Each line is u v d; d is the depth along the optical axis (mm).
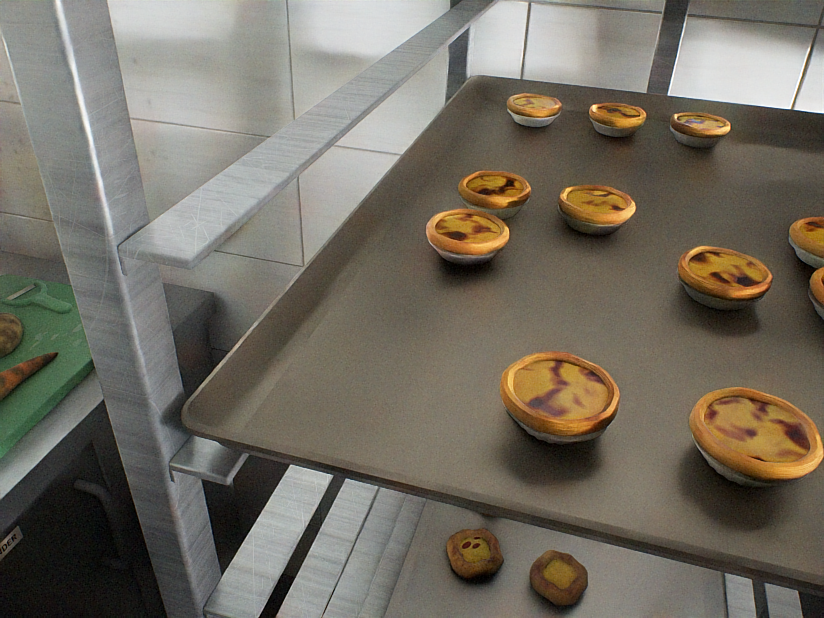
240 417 331
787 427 308
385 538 679
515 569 908
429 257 471
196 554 354
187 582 357
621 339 397
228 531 1412
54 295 1081
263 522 420
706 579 900
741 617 738
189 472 309
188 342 1129
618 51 783
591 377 334
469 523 968
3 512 774
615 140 677
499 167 610
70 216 245
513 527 965
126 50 964
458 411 342
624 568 913
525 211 536
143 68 972
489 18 805
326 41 875
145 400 288
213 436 292
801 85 748
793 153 663
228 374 333
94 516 970
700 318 418
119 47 965
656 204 554
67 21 207
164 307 285
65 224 248
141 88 990
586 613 857
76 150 228
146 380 283
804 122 702
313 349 381
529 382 329
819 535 284
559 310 421
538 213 534
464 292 435
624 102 743
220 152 1009
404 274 451
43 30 208
